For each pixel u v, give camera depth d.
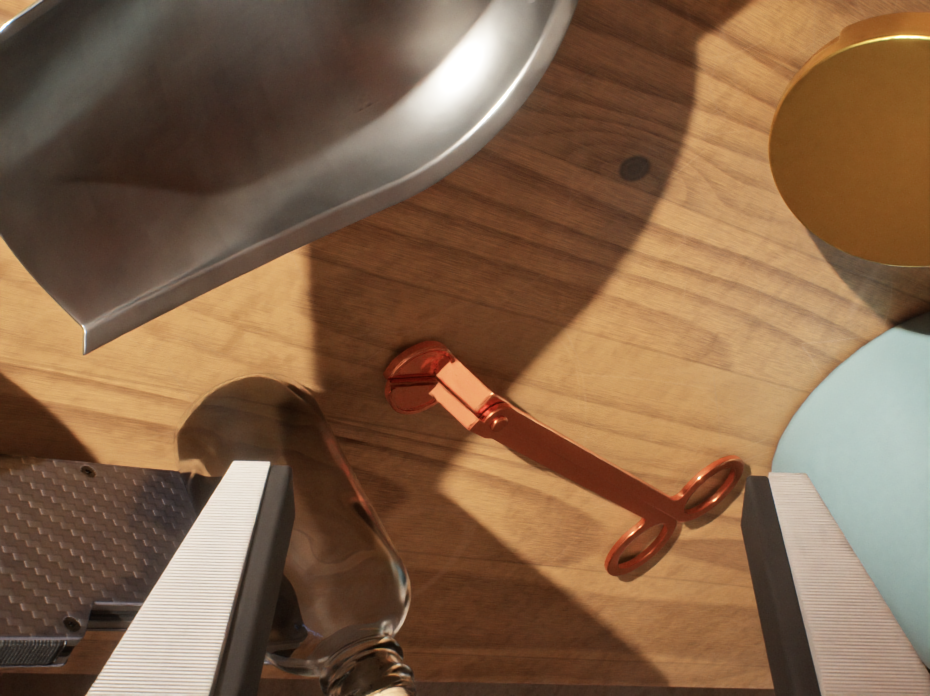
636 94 0.374
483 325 0.408
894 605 0.491
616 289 0.424
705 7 0.364
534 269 0.402
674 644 0.600
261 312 0.366
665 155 0.394
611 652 0.580
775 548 0.123
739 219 0.428
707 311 0.452
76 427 0.364
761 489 0.130
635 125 0.381
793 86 0.383
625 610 0.561
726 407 0.495
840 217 0.405
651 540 0.533
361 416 0.411
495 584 0.505
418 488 0.447
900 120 0.380
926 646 0.484
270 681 1.270
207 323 0.360
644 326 0.443
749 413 0.504
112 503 0.355
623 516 0.513
